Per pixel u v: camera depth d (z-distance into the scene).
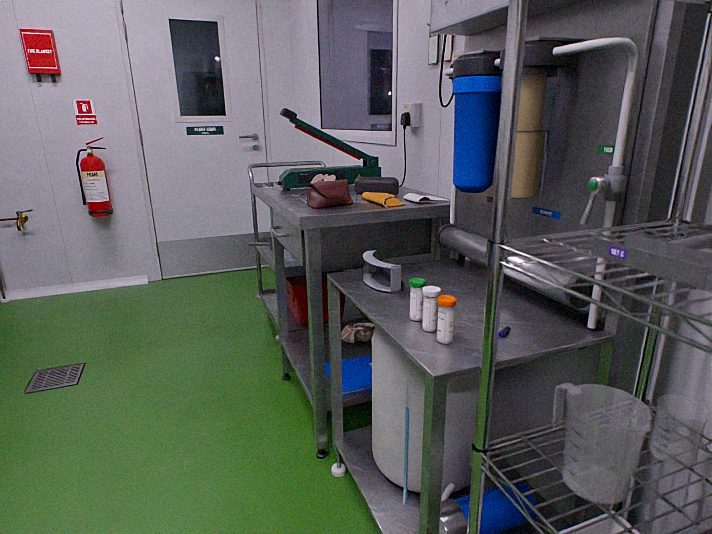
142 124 3.193
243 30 3.253
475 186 1.147
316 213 1.368
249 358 2.336
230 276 3.591
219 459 1.637
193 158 3.371
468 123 1.104
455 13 1.115
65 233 3.212
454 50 1.507
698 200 0.853
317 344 1.495
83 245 3.274
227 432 1.779
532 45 0.887
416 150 1.824
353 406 1.931
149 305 3.036
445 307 0.897
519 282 1.346
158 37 3.083
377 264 1.194
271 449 1.683
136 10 2.998
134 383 2.124
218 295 3.197
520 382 1.397
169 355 2.377
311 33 2.926
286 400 1.979
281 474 1.563
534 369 1.331
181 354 2.386
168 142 3.283
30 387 2.100
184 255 3.541
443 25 1.168
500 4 0.966
